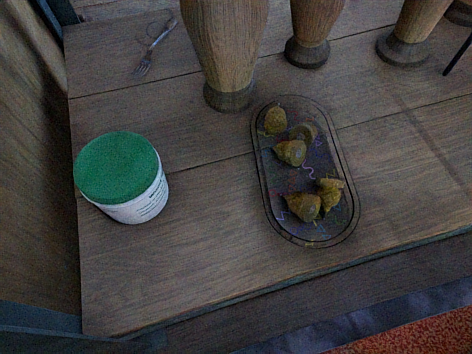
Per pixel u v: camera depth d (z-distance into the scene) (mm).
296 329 537
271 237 431
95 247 430
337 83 562
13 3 620
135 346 464
